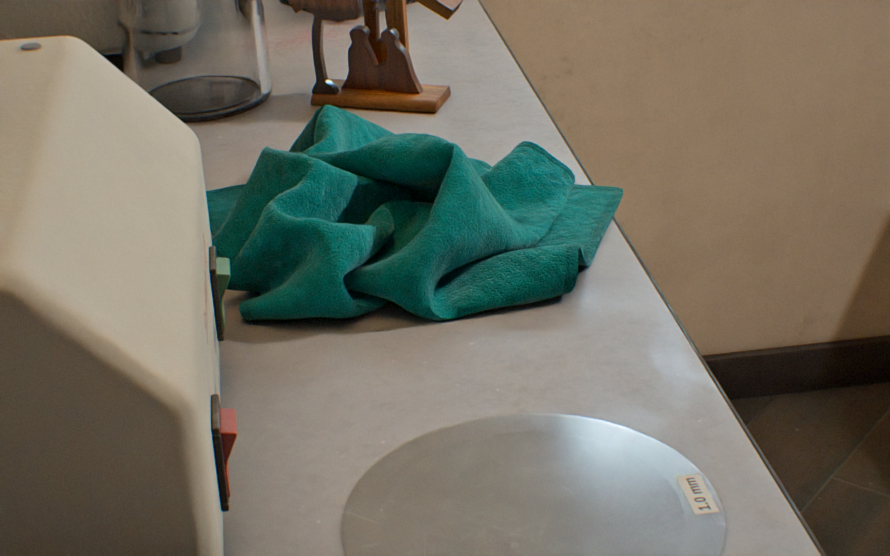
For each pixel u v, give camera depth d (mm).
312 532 483
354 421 543
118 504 403
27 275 376
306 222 608
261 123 829
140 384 389
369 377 571
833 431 2100
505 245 632
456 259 614
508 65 902
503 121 816
